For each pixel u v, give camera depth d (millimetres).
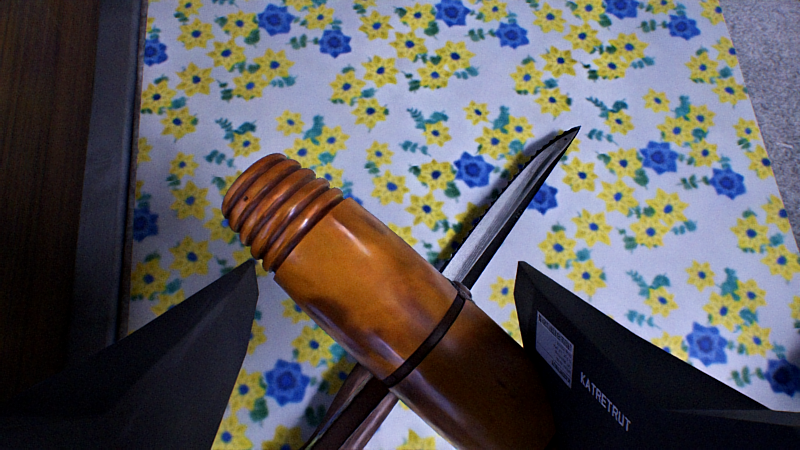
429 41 300
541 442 105
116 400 72
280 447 231
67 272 246
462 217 269
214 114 281
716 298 261
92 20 288
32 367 218
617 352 86
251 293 121
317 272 104
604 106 292
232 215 109
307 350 245
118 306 252
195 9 301
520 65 298
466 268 250
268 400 238
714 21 312
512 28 306
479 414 104
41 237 229
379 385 114
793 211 278
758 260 267
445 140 282
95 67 288
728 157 284
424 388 105
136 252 257
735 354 253
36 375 220
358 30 300
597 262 264
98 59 290
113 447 72
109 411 71
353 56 294
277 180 109
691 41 307
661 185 278
